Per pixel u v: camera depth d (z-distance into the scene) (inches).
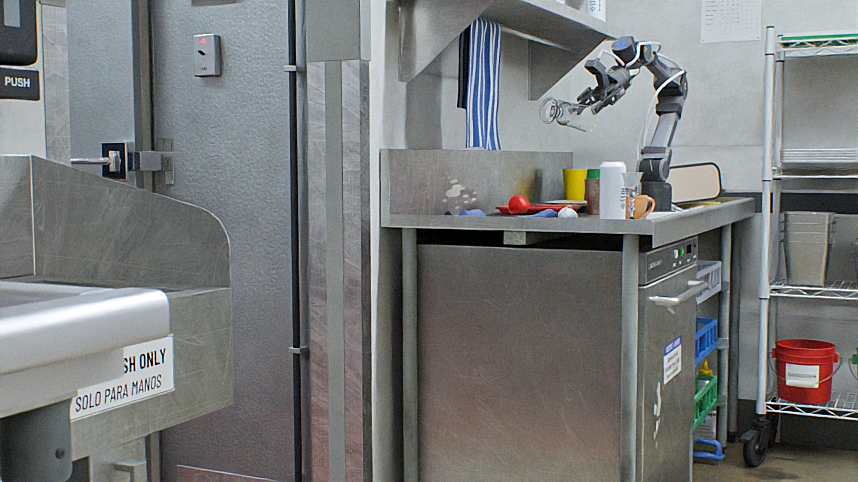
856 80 141.01
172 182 122.93
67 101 66.48
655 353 99.79
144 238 59.50
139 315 31.06
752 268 149.08
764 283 136.25
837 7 141.37
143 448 51.31
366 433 103.96
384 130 105.36
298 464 116.25
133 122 120.66
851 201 142.20
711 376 139.35
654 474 103.17
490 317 102.50
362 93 100.91
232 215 119.55
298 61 113.91
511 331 101.61
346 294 102.81
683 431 112.89
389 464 108.85
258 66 116.34
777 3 144.78
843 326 144.18
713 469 136.33
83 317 29.02
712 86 149.62
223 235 56.95
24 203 62.69
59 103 65.88
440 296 104.81
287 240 116.40
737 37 147.42
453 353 104.65
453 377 104.86
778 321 148.04
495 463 103.49
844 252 143.38
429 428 106.55
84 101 123.78
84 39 123.02
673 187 134.03
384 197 104.58
